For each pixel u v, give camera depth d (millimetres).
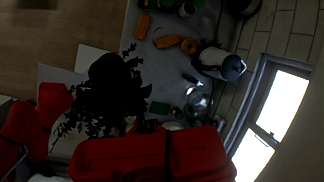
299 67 402
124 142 177
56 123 1083
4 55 1044
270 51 507
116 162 151
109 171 126
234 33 727
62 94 626
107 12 1241
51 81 642
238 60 549
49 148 813
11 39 1020
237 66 556
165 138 182
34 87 1285
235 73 566
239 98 661
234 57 540
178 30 665
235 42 715
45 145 424
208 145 166
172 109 816
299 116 147
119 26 1322
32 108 376
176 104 810
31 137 360
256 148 575
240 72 592
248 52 632
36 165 946
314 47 326
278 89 552
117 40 1367
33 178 854
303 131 138
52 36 1170
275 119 546
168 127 772
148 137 185
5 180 710
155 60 694
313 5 310
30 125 355
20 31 1032
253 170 558
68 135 1008
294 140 148
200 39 706
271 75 588
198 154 158
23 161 819
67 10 1124
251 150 600
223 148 159
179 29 664
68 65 1322
